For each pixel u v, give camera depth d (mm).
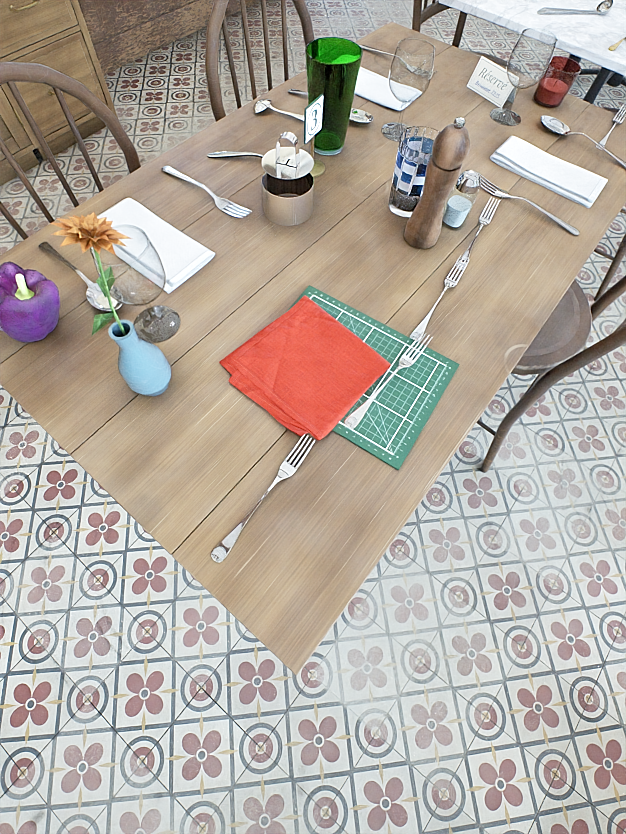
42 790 898
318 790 919
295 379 514
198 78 2196
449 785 929
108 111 733
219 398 508
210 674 1013
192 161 707
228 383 517
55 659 1014
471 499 1228
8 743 934
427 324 568
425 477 472
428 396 515
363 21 2562
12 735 941
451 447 489
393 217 660
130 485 457
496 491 1241
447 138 489
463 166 725
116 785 909
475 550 1164
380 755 951
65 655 1018
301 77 840
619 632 1079
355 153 731
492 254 631
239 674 1015
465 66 886
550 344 918
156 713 973
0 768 912
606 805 916
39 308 476
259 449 481
